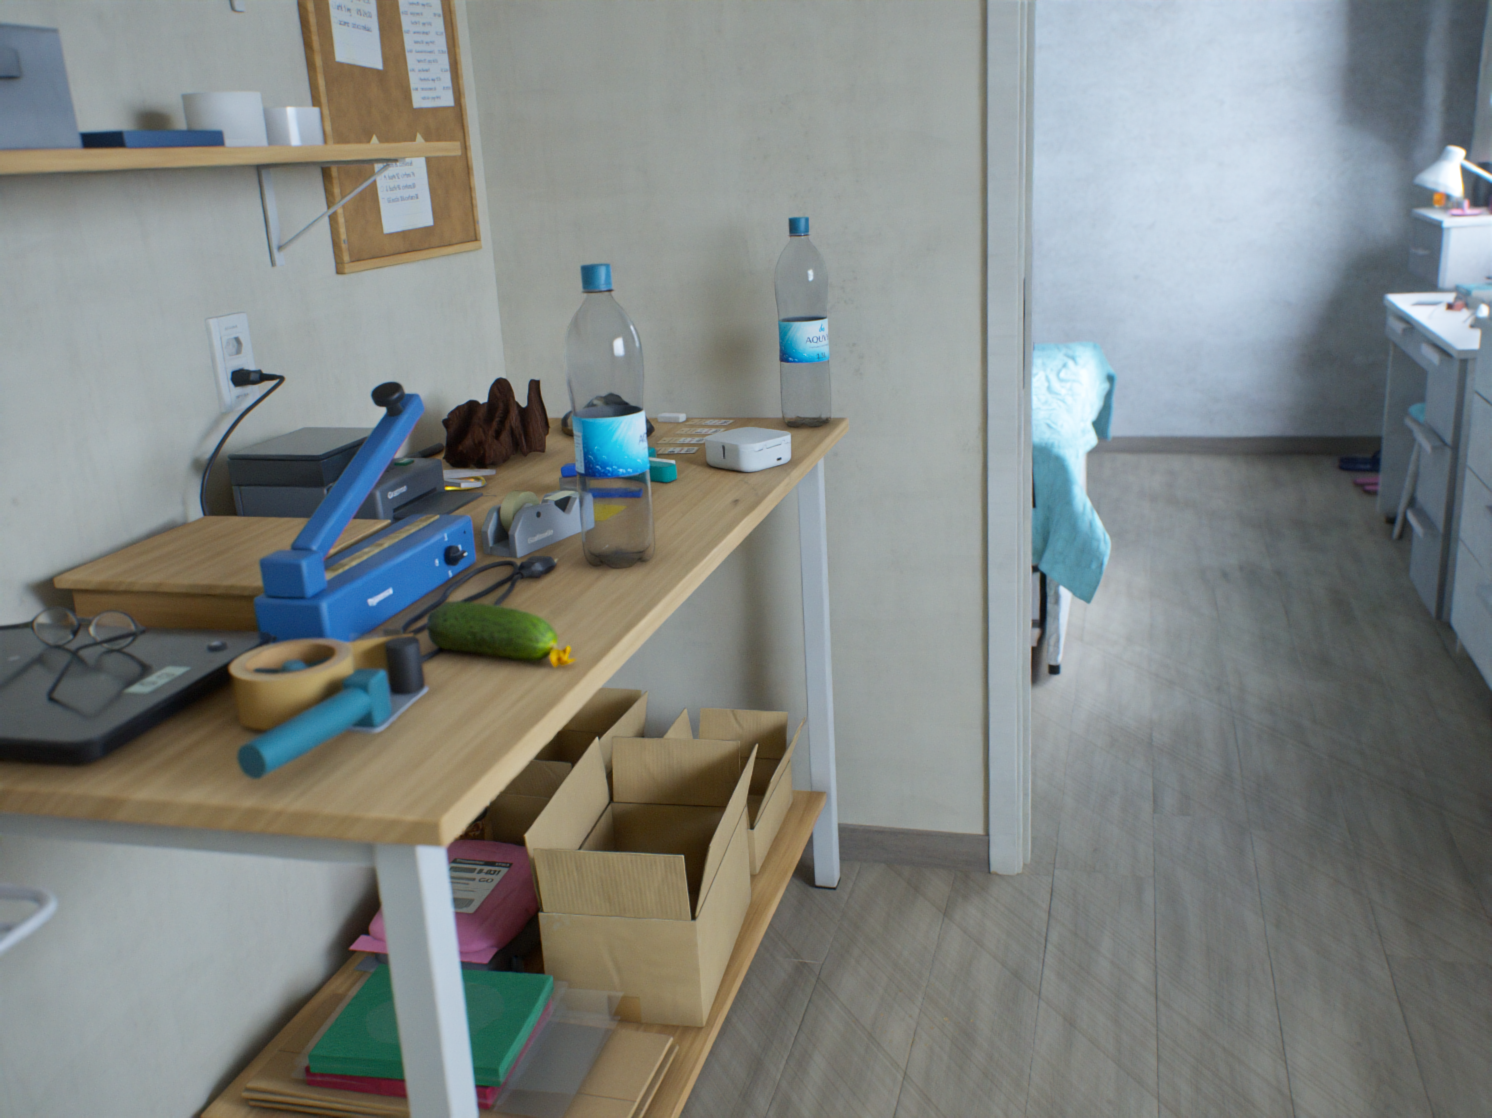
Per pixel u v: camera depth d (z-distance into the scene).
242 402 1.823
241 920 1.867
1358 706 3.270
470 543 1.627
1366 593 4.027
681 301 2.461
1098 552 3.330
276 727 1.087
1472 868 2.560
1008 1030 2.164
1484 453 3.234
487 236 2.506
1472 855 2.603
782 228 2.377
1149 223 5.605
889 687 2.573
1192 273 5.617
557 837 1.955
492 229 2.514
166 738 1.185
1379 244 5.414
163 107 1.681
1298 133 5.375
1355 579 4.152
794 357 2.282
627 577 1.560
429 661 1.331
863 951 2.391
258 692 1.169
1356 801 2.824
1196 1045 2.109
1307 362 5.603
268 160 1.485
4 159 1.148
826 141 2.316
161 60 1.677
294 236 1.877
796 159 2.337
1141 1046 2.113
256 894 1.897
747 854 2.155
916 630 2.526
